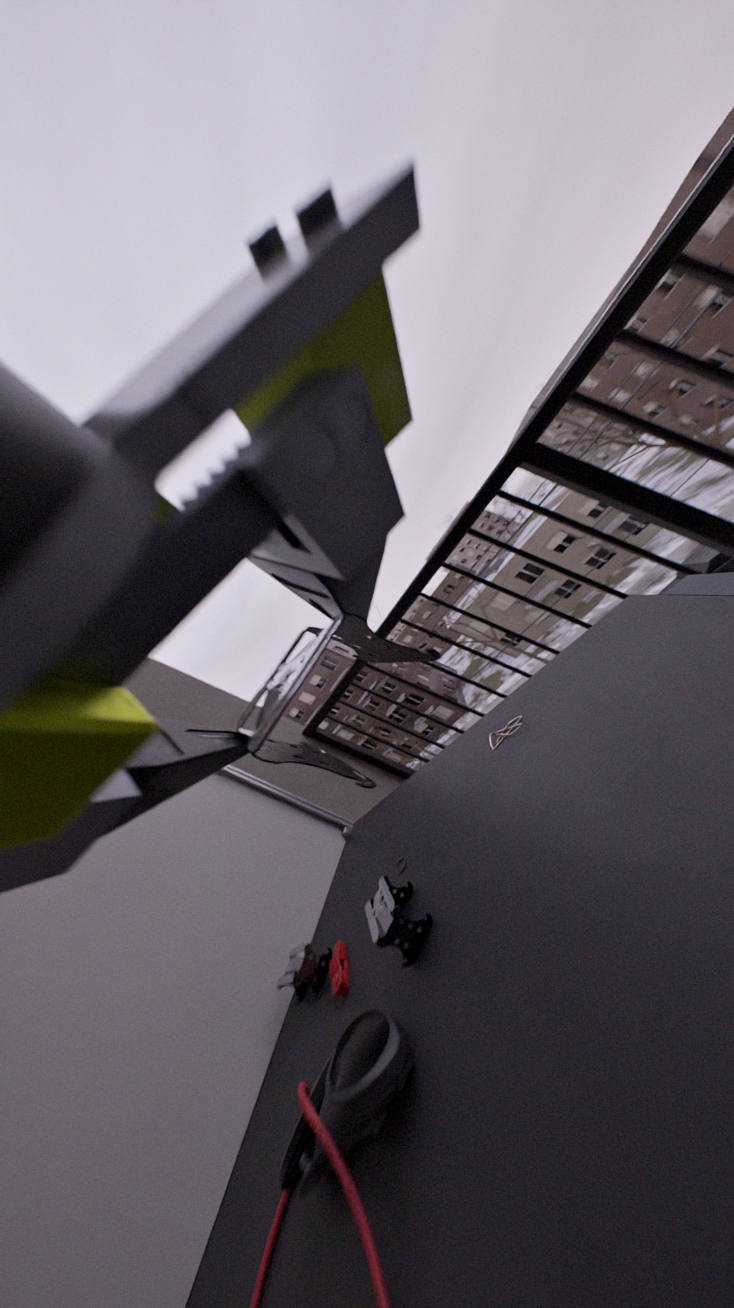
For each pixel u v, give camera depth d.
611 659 0.309
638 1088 0.121
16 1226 0.230
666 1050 0.121
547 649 0.735
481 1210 0.134
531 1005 0.170
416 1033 0.217
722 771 0.167
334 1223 0.180
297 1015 0.362
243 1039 0.353
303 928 0.476
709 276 0.433
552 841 0.227
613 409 0.517
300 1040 0.325
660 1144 0.109
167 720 0.089
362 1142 0.198
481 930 0.228
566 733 0.292
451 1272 0.130
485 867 0.266
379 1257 0.153
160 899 0.440
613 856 0.185
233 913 0.459
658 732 0.214
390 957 0.292
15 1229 0.229
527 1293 0.111
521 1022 0.168
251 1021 0.368
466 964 0.220
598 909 0.173
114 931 0.392
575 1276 0.106
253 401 0.053
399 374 0.051
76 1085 0.289
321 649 0.082
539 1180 0.126
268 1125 0.281
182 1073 0.317
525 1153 0.135
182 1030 0.342
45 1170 0.251
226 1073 0.328
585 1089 0.132
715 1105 0.105
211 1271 0.229
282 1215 0.210
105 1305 0.219
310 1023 0.330
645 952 0.145
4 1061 0.286
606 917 0.167
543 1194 0.123
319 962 0.372
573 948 0.171
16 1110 0.268
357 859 0.527
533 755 0.312
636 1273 0.097
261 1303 0.185
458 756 0.460
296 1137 0.197
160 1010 0.349
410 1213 0.154
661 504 0.552
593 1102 0.128
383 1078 0.190
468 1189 0.142
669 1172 0.104
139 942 0.392
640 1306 0.094
